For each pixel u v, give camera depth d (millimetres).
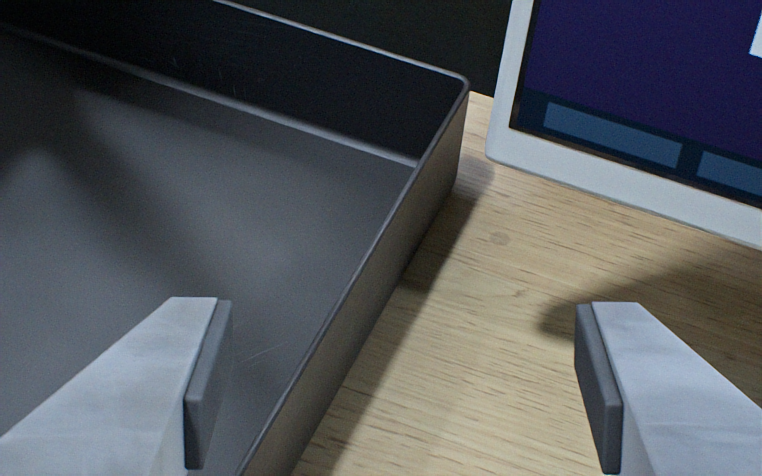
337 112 759
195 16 754
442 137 690
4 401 636
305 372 591
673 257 734
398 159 760
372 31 1123
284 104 768
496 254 725
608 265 726
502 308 701
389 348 679
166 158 747
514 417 658
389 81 735
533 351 685
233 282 694
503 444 647
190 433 171
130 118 764
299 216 727
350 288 619
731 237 582
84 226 710
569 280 717
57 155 741
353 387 662
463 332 689
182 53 772
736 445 156
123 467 149
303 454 635
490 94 1120
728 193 570
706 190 573
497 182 760
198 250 706
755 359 693
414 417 653
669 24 539
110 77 785
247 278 696
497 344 686
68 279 686
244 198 732
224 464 624
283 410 577
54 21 791
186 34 763
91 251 699
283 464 605
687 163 568
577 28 553
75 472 148
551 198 755
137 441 155
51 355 655
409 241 695
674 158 569
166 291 686
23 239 701
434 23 1099
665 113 560
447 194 744
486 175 763
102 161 741
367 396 659
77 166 737
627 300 712
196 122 767
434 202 720
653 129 565
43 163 737
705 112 554
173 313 194
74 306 676
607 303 200
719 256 737
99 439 156
